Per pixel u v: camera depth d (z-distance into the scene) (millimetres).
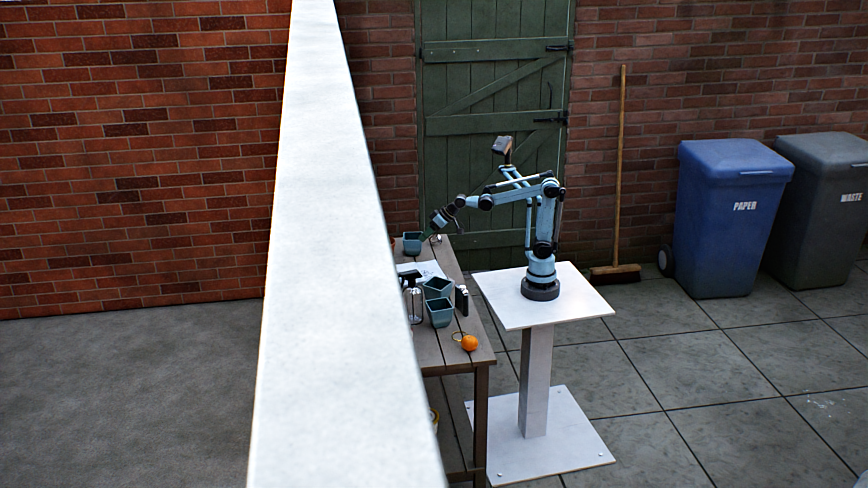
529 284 2960
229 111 3895
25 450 3258
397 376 760
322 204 1162
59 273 4143
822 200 4105
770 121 4476
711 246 4158
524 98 4145
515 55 4002
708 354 3877
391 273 959
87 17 3574
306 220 1108
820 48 4312
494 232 4478
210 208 4121
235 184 4082
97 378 3728
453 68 3999
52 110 3741
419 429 687
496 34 3955
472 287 4522
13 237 4005
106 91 3744
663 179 4532
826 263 4362
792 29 4228
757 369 3761
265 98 3896
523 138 4254
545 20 3965
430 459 652
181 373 3764
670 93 4280
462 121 4121
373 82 3958
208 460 3200
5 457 3219
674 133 4405
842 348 3921
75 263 4132
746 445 3257
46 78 3667
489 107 4134
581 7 3966
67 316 4259
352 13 3777
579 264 4712
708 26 4135
